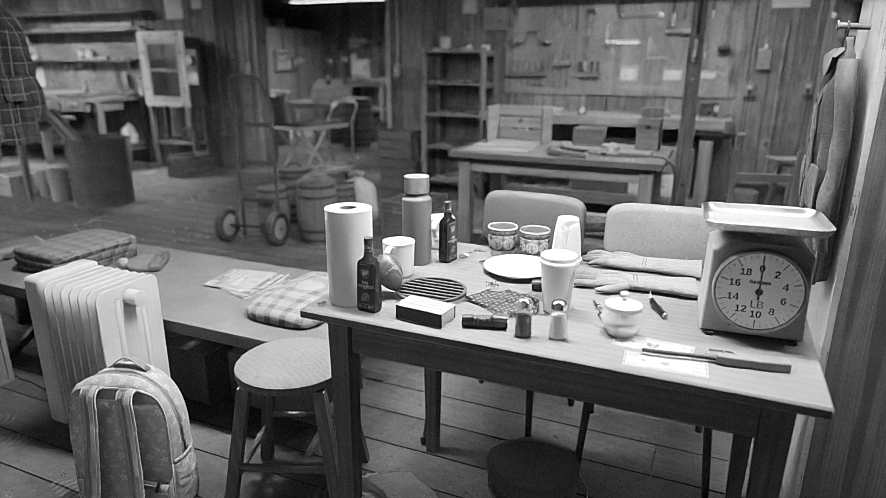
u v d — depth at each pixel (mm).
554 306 1295
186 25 7651
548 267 1412
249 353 1897
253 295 2455
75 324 2028
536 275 1688
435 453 2177
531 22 5984
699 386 1142
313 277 2409
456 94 6499
